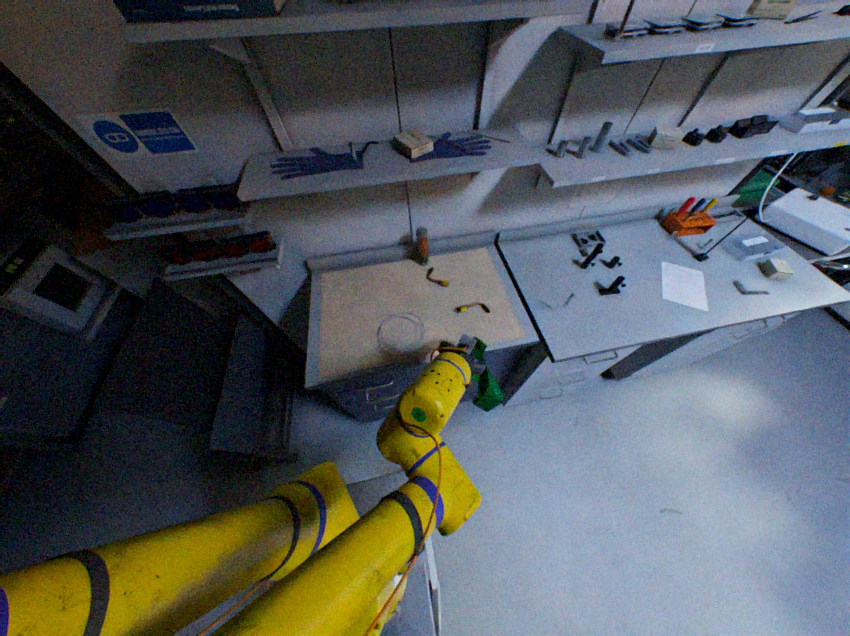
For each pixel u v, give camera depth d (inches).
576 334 36.77
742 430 62.15
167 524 54.02
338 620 11.31
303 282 46.50
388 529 14.69
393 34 23.72
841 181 82.83
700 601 47.26
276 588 11.32
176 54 22.17
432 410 18.23
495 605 47.17
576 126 33.79
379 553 13.63
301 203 34.70
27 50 20.62
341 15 16.86
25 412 53.56
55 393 58.28
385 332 37.27
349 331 37.44
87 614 9.78
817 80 35.54
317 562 12.42
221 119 26.13
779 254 44.48
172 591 12.21
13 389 52.56
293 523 20.02
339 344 36.34
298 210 35.40
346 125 28.61
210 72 23.39
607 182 42.10
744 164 44.99
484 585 48.55
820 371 69.63
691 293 40.27
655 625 45.75
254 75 23.57
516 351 41.67
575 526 52.94
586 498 55.38
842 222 44.18
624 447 60.44
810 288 40.57
